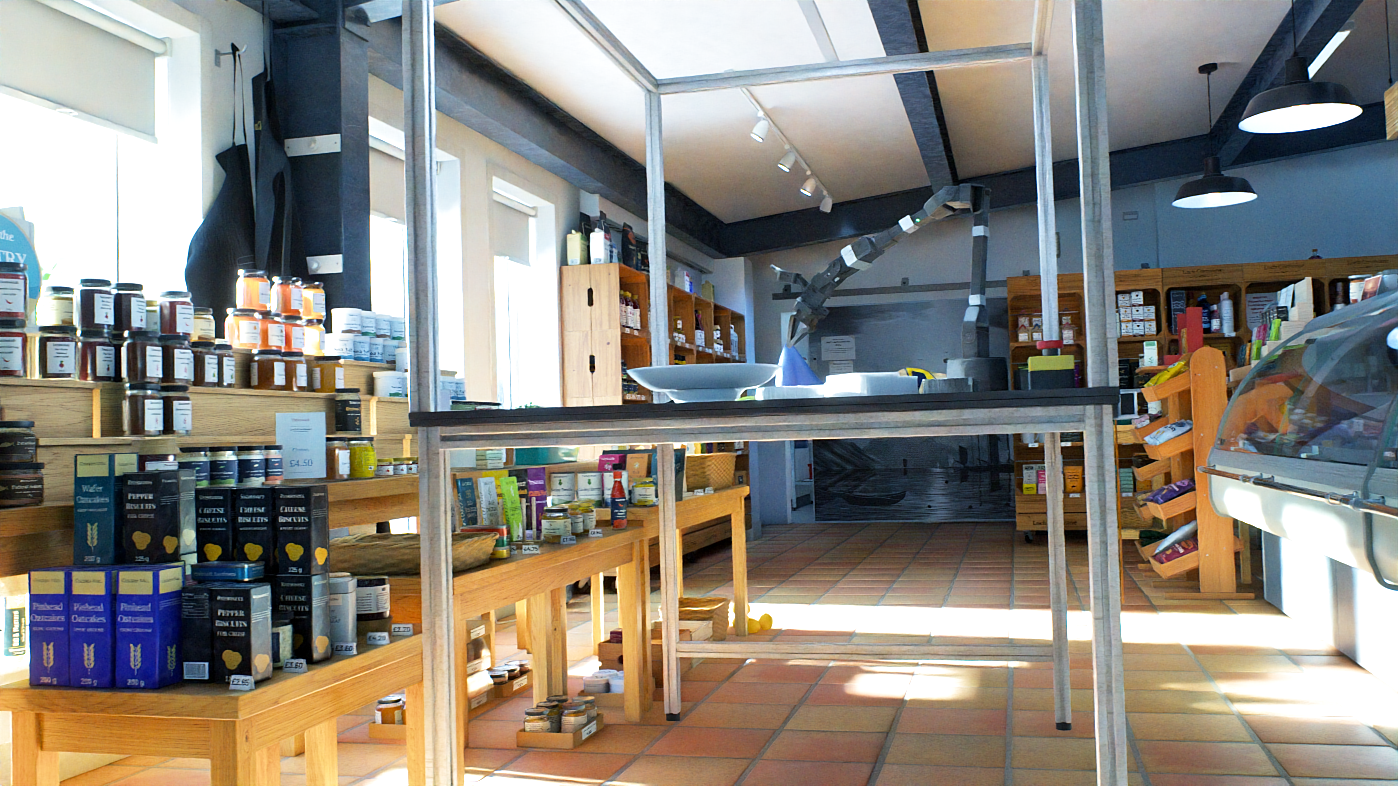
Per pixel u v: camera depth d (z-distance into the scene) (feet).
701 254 29.571
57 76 10.588
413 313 6.677
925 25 18.149
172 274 11.817
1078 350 28.140
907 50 16.627
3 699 5.729
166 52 11.826
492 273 18.352
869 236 35.222
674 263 28.441
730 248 31.051
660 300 11.486
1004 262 34.248
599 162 21.948
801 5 9.687
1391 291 13.643
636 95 19.592
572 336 20.959
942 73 20.665
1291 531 12.687
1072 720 10.833
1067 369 6.141
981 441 33.997
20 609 9.434
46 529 5.964
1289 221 31.970
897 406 6.049
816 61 19.129
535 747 10.485
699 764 9.766
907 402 6.041
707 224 29.665
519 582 8.789
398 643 6.815
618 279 20.785
